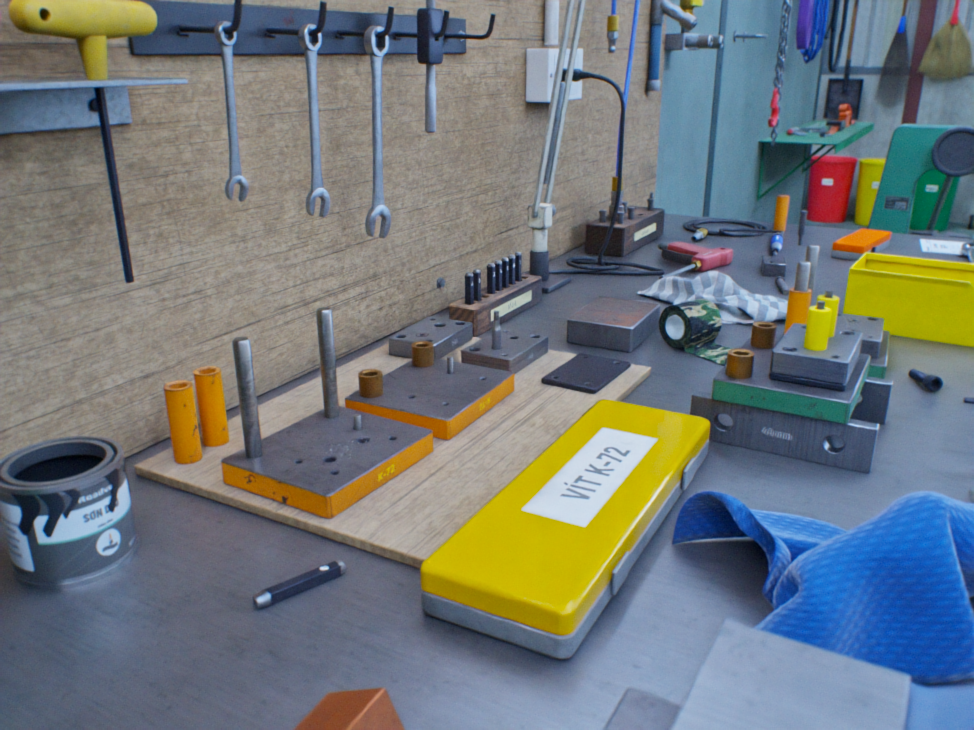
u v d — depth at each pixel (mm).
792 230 1618
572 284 1247
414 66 973
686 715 280
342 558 572
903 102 6153
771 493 654
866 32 6217
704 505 580
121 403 700
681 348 975
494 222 1202
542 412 780
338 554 576
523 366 886
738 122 2397
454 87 1053
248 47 748
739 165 2493
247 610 519
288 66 799
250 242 796
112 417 695
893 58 6033
